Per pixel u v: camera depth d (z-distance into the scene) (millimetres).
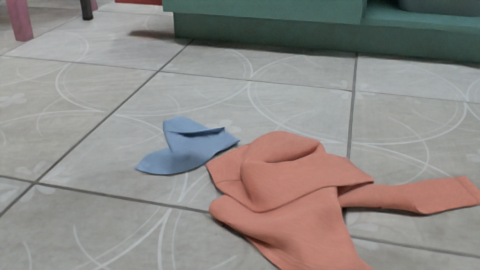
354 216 595
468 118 839
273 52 1165
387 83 986
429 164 704
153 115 852
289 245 510
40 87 965
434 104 891
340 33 1145
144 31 1322
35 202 622
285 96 926
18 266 517
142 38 1264
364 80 1001
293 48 1192
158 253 537
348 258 496
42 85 975
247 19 1189
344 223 557
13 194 636
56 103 896
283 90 952
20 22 1219
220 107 882
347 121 829
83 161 714
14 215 597
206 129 798
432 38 1094
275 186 590
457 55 1099
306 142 652
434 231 569
